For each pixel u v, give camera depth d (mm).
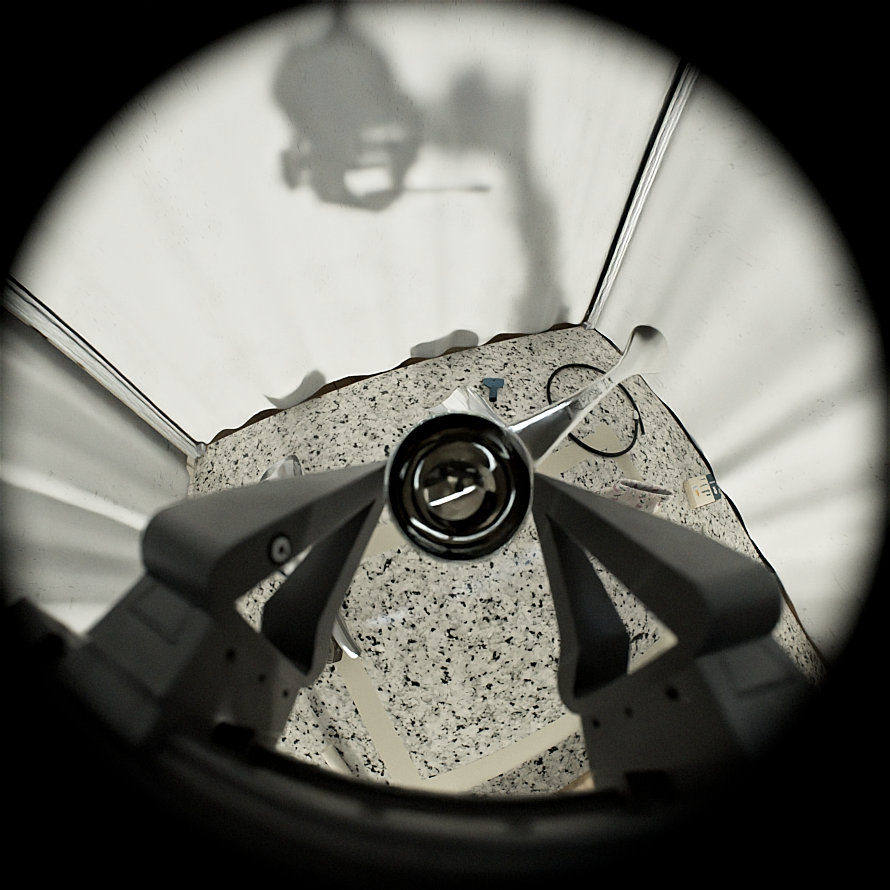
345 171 221
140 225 153
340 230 293
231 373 409
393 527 401
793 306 193
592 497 62
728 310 291
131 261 171
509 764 204
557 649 297
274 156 175
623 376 106
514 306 564
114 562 192
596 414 510
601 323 643
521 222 378
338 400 526
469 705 260
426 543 87
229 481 433
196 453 448
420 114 181
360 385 545
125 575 204
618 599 326
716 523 369
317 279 355
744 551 328
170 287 230
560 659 51
